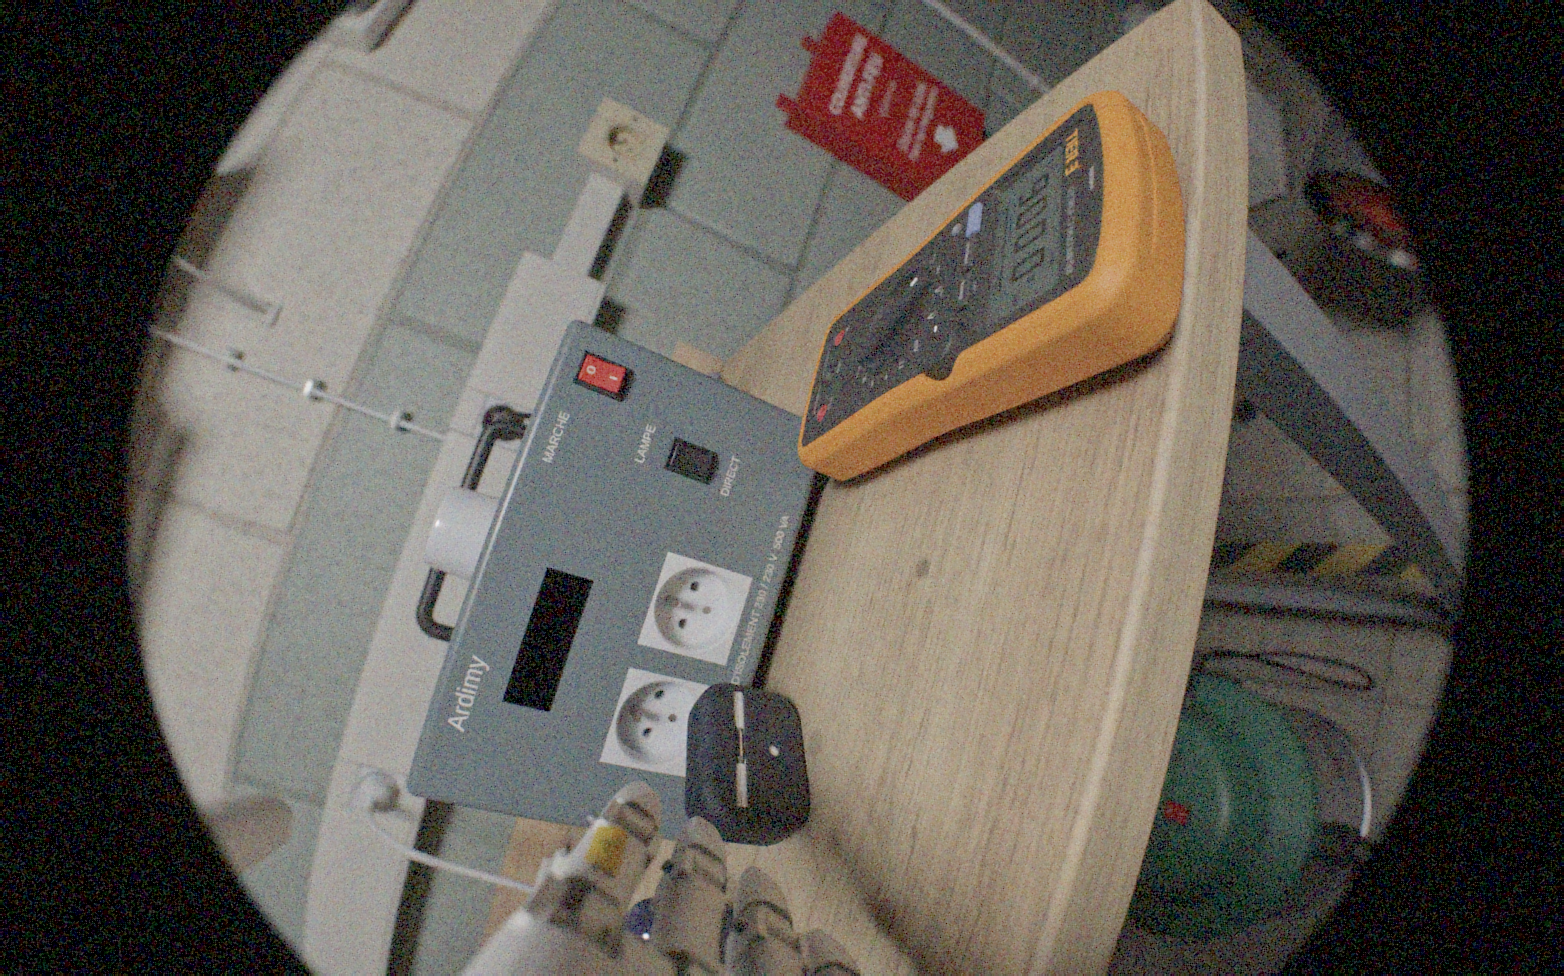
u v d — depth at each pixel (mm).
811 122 744
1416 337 735
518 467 245
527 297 581
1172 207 139
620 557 261
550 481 250
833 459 252
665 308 696
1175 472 143
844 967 123
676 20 706
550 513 250
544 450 249
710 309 718
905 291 211
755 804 212
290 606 530
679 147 706
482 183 613
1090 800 129
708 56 725
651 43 694
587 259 629
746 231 739
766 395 488
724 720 233
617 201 644
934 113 809
